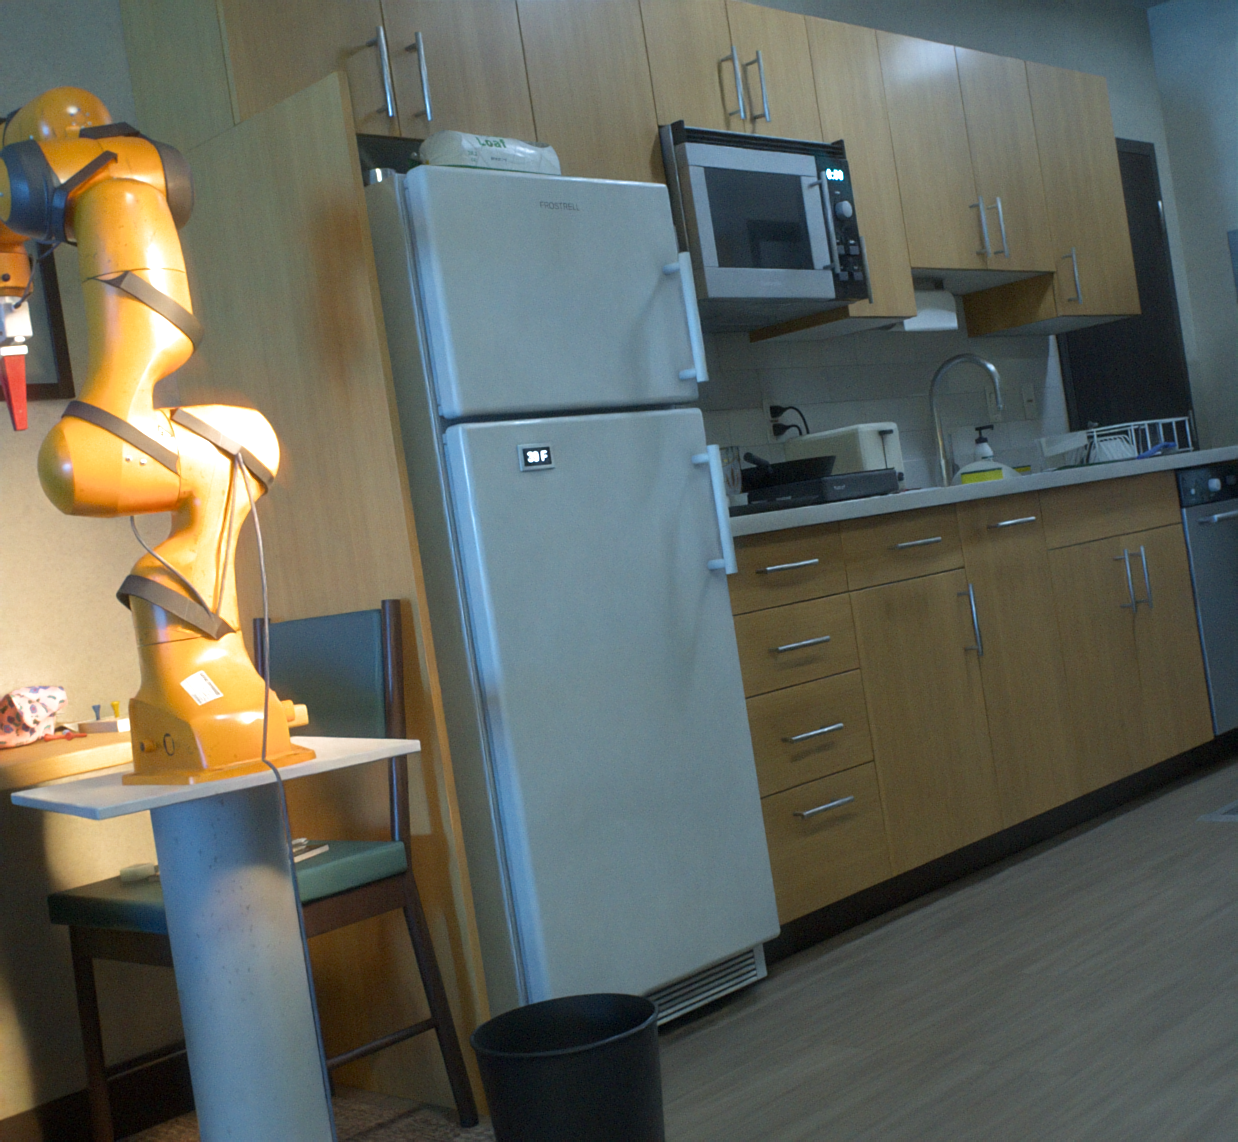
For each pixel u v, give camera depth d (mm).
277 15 2942
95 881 2885
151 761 1710
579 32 3493
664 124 3658
